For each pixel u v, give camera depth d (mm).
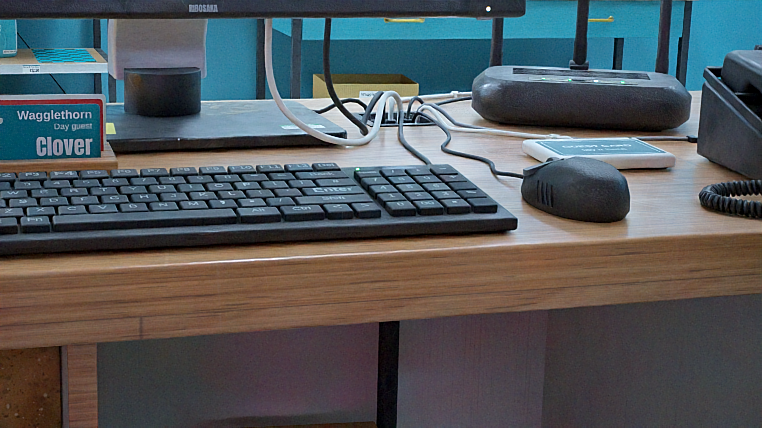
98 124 974
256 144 1130
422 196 905
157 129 1138
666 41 1361
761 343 1082
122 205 853
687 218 947
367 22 4748
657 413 1244
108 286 788
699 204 990
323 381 1392
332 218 865
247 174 933
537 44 5806
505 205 968
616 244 887
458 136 1221
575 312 1393
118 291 791
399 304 849
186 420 1356
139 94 1196
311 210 863
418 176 950
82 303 786
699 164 1132
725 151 1099
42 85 5206
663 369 1230
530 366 1464
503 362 1453
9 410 885
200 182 910
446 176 953
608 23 5037
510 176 1044
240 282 813
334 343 1386
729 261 918
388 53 5608
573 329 1399
